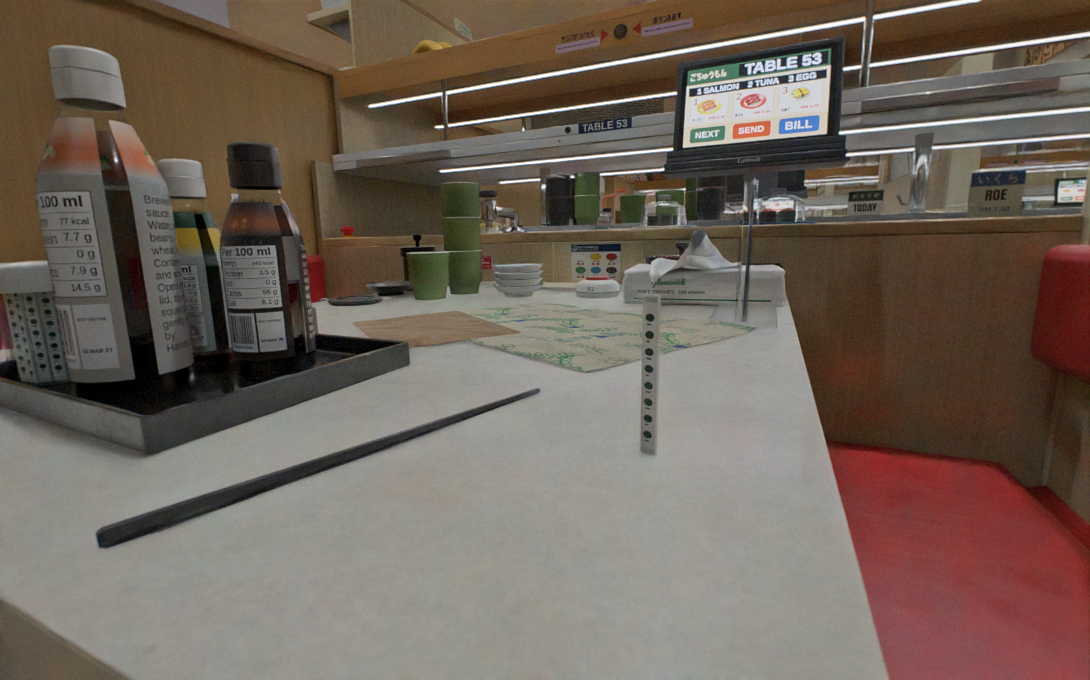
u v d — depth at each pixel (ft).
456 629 0.430
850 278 2.944
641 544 0.542
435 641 0.418
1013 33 3.858
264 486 0.671
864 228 2.874
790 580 0.480
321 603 0.465
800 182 5.223
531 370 1.269
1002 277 2.649
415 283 2.812
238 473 0.735
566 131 3.715
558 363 1.305
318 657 0.405
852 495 2.410
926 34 4.044
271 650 0.413
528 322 1.967
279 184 1.188
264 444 0.840
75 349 1.000
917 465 2.669
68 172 0.944
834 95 2.595
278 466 0.755
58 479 0.730
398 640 0.420
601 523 0.584
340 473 0.727
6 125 2.801
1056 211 3.148
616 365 1.288
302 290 1.213
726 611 0.443
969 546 1.991
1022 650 1.483
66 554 0.550
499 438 0.840
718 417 0.912
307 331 1.234
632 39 3.575
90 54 0.970
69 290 0.976
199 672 0.393
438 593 0.475
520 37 3.925
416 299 2.869
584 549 0.536
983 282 2.686
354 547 0.549
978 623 1.589
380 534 0.573
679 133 2.924
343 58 18.180
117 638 0.429
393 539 0.562
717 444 0.795
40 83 2.921
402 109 5.606
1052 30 3.765
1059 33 3.752
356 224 5.077
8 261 2.839
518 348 1.491
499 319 2.058
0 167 2.789
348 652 0.409
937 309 2.791
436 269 2.796
